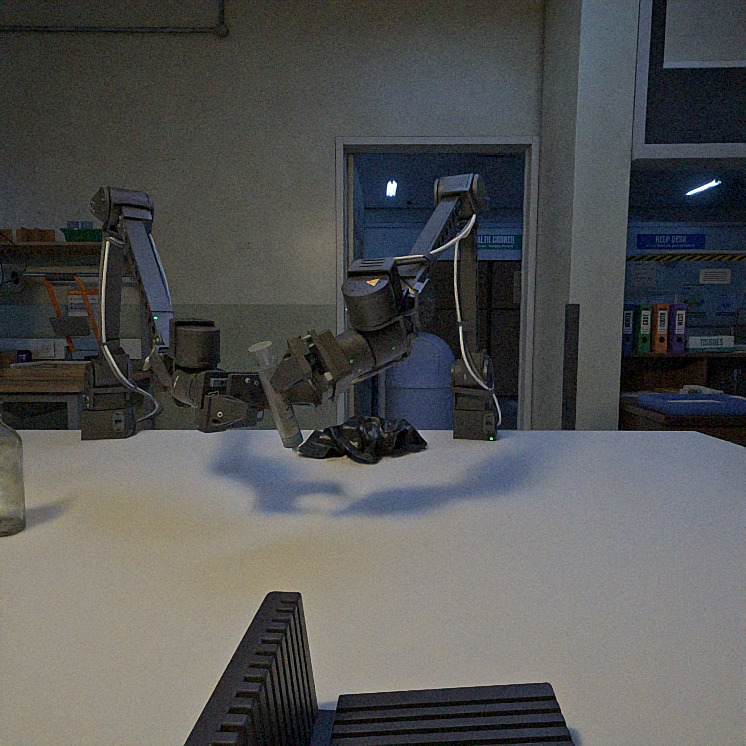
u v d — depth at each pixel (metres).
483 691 0.316
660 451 1.051
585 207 2.212
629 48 2.154
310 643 0.410
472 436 1.151
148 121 2.679
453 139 2.668
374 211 8.275
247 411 0.603
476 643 0.410
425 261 0.705
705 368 2.514
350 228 2.847
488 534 0.625
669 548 0.589
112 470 0.905
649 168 2.294
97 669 0.380
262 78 2.655
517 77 2.644
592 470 0.908
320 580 0.511
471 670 0.378
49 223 2.729
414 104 2.660
